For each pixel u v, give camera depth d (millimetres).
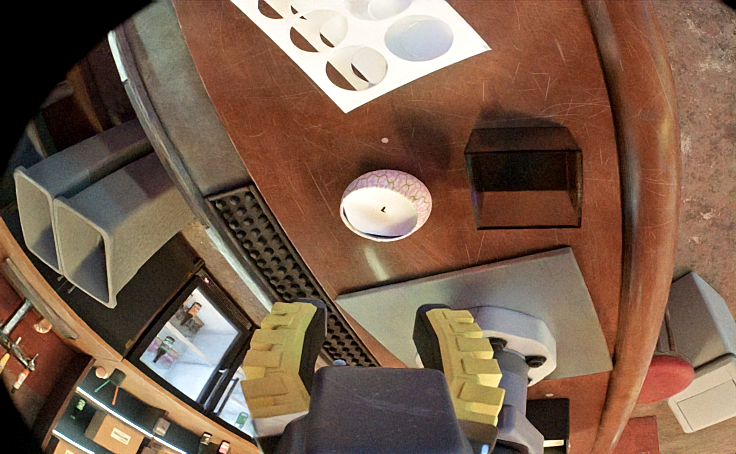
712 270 1612
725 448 3666
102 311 1328
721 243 1488
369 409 58
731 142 1122
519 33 235
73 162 788
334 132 328
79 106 1149
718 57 864
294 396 100
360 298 478
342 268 462
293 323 136
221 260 2027
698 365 1284
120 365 1398
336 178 367
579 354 509
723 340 1251
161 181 990
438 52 254
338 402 59
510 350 441
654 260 361
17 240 882
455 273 433
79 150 824
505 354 436
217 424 1837
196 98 325
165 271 1745
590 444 823
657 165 285
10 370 1019
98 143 893
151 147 1123
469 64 264
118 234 844
